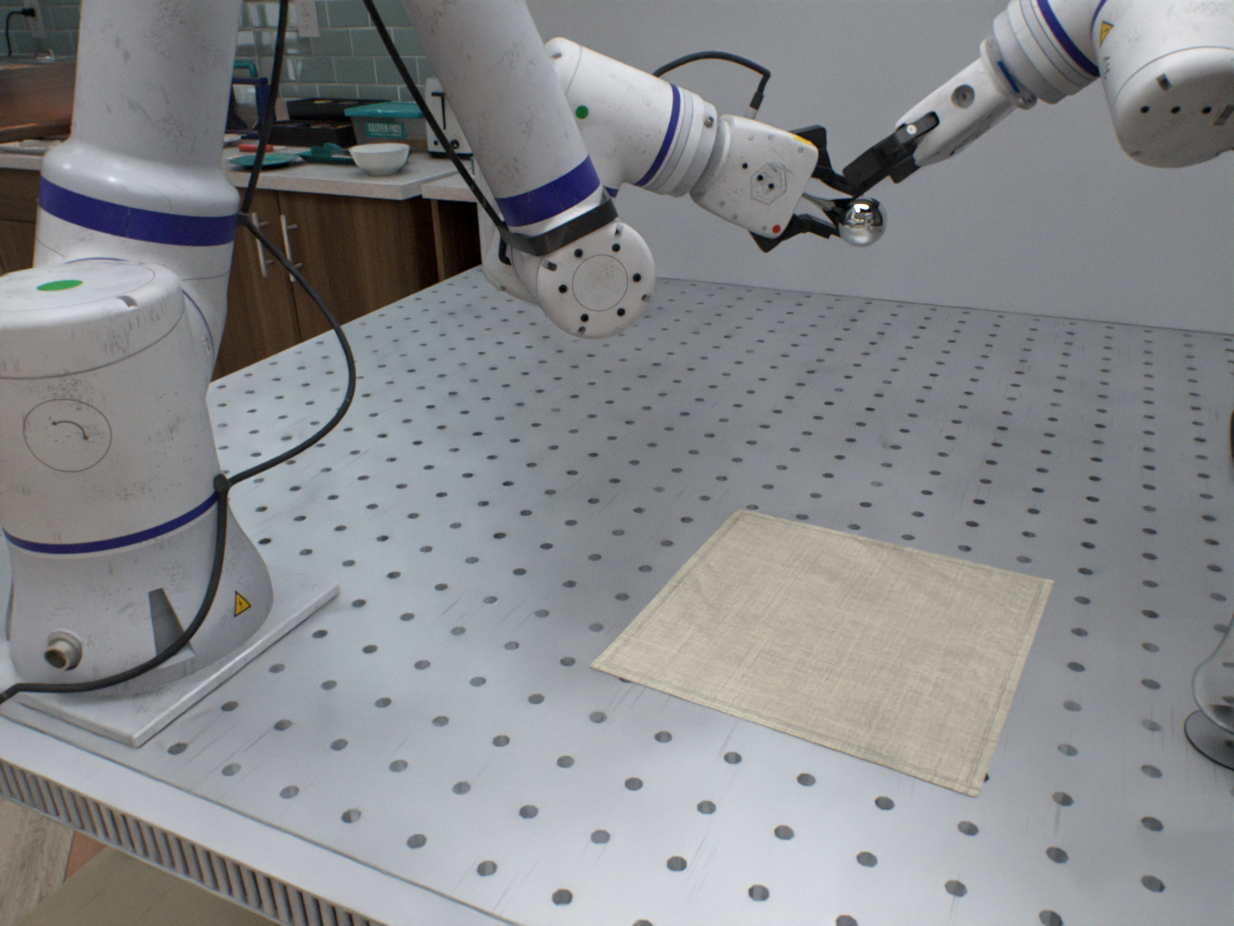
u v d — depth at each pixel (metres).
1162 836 0.611
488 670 0.777
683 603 0.853
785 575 0.889
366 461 1.129
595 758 0.685
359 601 0.873
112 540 0.717
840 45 1.527
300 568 0.922
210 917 1.219
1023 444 1.129
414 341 1.515
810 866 0.597
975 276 1.574
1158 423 1.172
